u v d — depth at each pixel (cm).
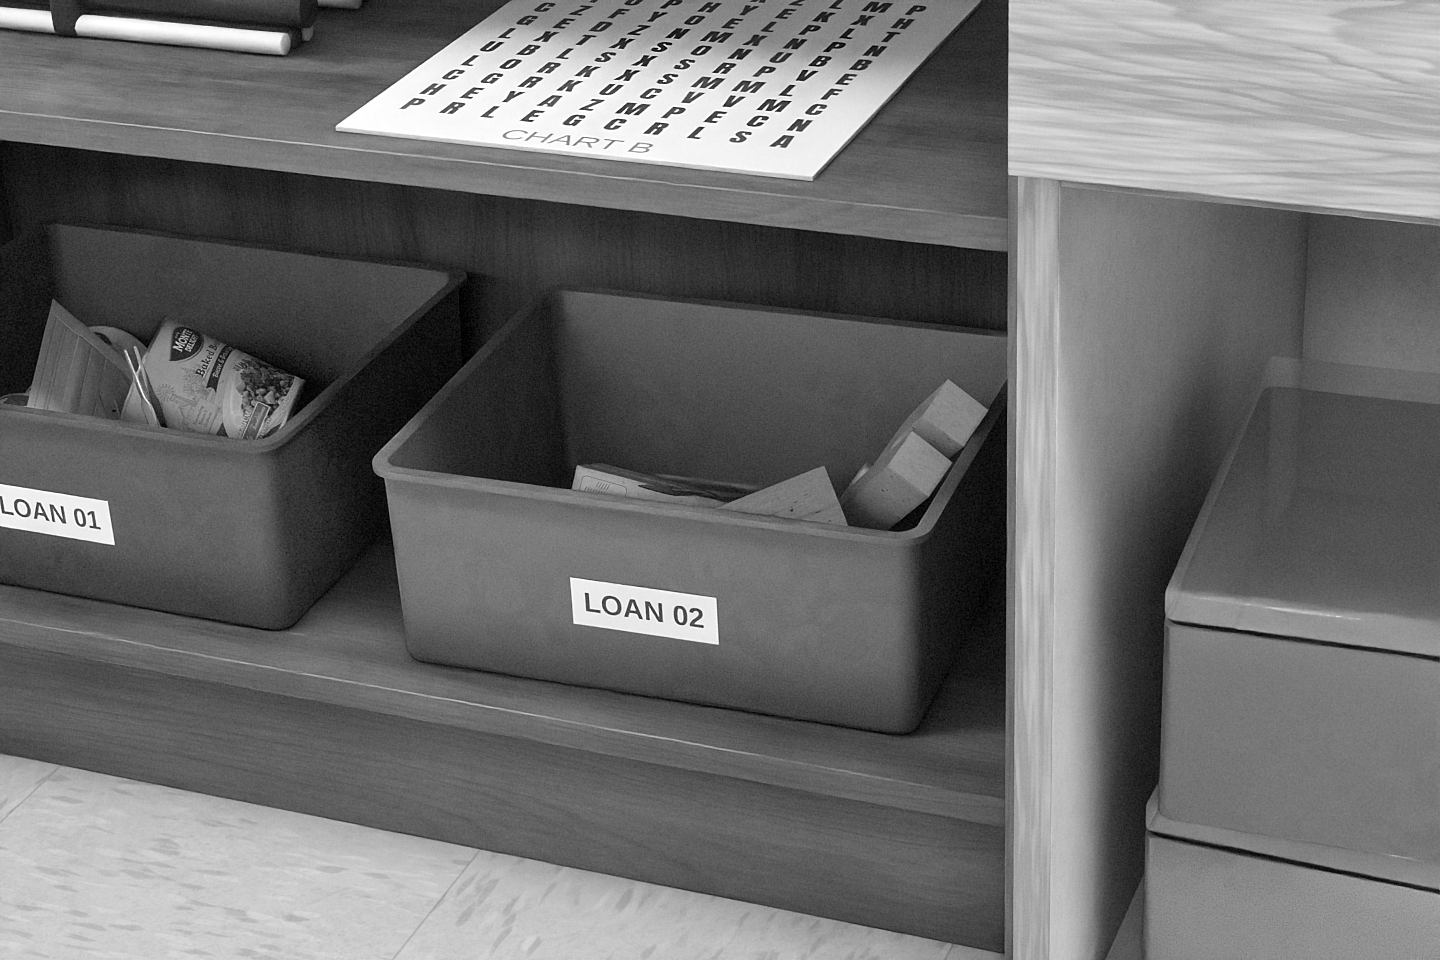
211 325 203.8
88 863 179.2
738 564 163.5
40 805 185.3
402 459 171.9
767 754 164.3
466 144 156.9
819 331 185.7
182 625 180.3
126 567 181.0
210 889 176.2
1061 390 122.6
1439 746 128.8
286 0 170.6
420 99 162.9
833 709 165.8
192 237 202.0
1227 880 136.8
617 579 166.9
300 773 181.6
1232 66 111.0
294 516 177.1
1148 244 134.6
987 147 153.3
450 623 172.5
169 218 207.6
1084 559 130.7
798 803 168.0
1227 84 111.4
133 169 206.9
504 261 198.4
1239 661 130.4
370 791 180.1
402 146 157.2
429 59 169.0
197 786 185.5
